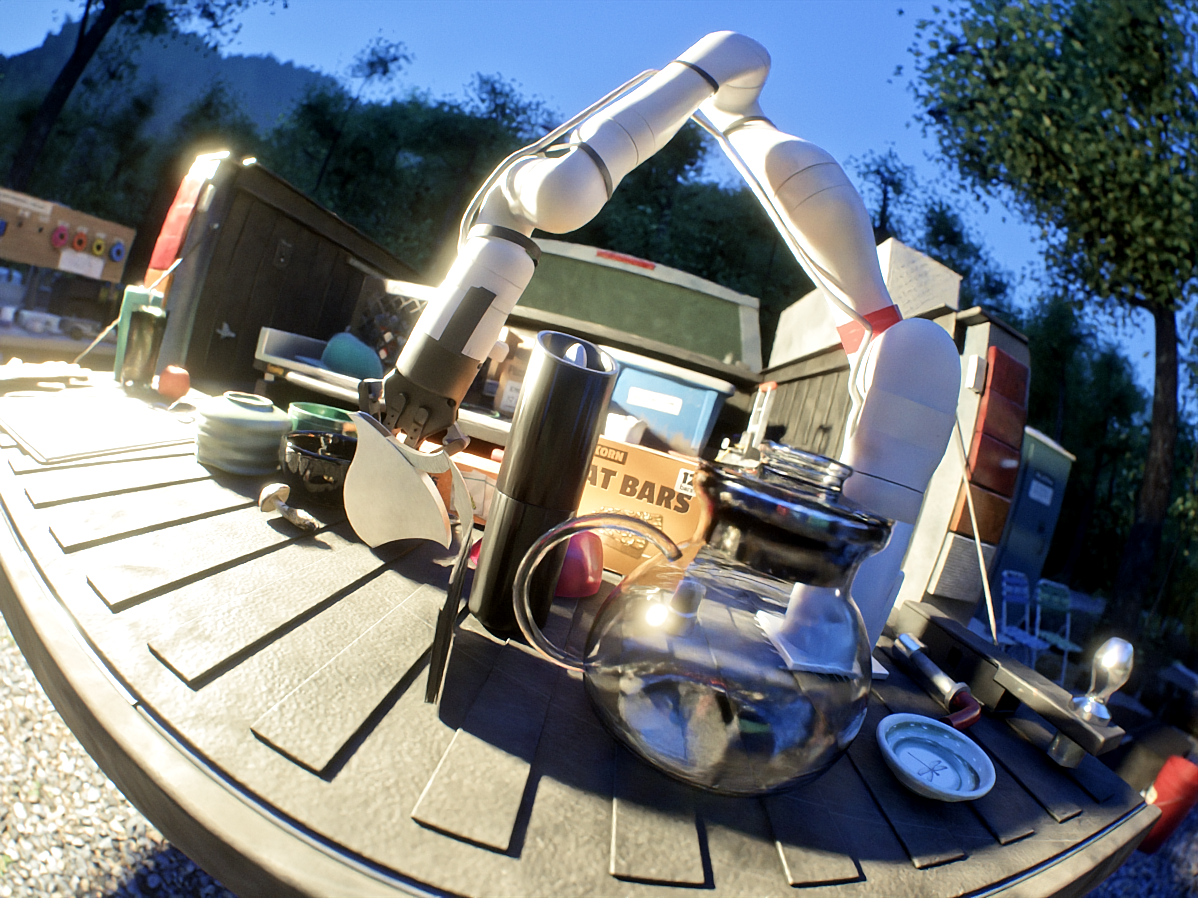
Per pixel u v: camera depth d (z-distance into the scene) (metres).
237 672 0.148
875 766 0.197
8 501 0.110
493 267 0.347
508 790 0.148
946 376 0.309
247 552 0.247
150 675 0.111
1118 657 0.149
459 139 11.467
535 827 0.134
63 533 0.135
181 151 11.347
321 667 0.183
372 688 0.182
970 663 0.312
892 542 0.325
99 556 0.149
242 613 0.186
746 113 0.418
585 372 0.271
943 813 0.148
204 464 0.352
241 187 0.686
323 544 0.318
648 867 0.120
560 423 0.271
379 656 0.209
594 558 0.393
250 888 0.071
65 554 0.126
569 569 0.373
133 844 0.241
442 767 0.149
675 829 0.143
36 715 0.266
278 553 0.273
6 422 0.156
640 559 0.471
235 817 0.080
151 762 0.075
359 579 0.284
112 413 0.332
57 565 0.115
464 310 0.352
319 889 0.072
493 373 1.467
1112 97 1.483
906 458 0.322
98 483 0.206
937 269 0.928
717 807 0.164
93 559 0.143
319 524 0.344
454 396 0.388
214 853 0.070
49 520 0.135
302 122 11.479
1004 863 0.093
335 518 0.371
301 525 0.314
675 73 0.343
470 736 0.175
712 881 0.117
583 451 0.281
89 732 0.073
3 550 0.083
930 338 0.311
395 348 1.123
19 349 0.628
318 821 0.098
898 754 0.197
